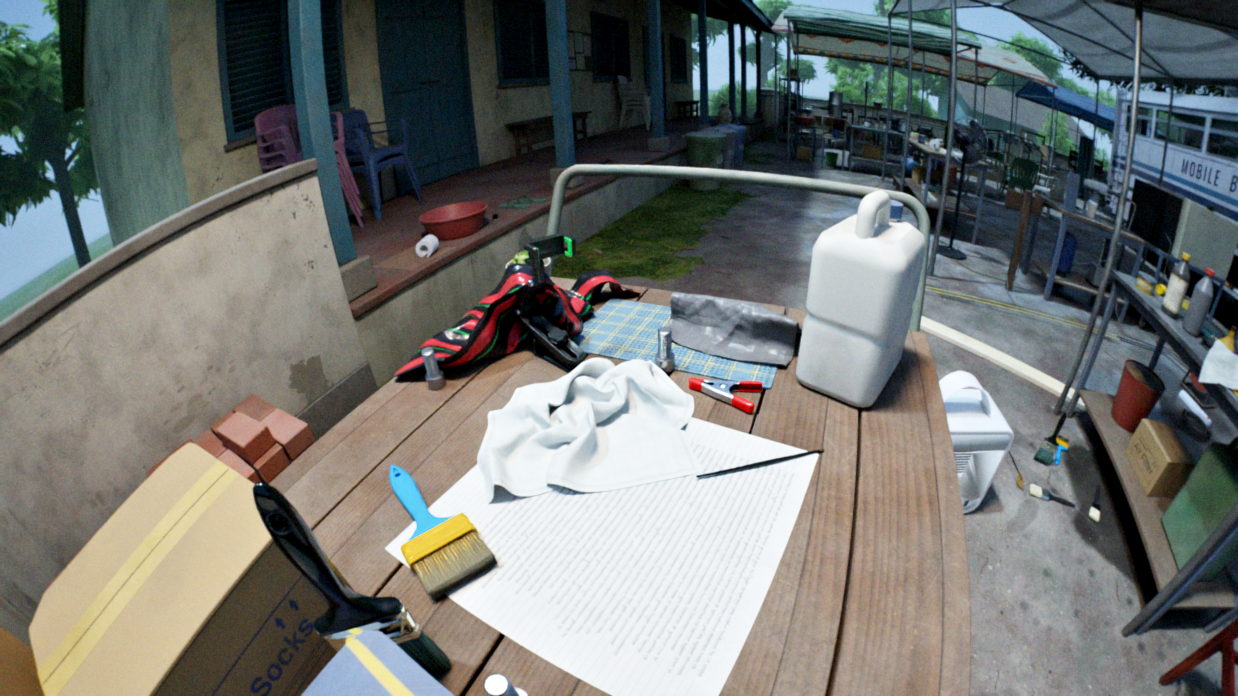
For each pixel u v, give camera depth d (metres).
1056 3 2.590
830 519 0.474
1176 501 0.763
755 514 0.489
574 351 0.745
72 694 0.104
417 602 0.403
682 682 0.338
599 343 0.804
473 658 0.357
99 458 0.788
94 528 0.742
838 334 0.600
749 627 0.378
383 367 2.060
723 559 0.444
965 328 2.321
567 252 0.700
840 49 11.194
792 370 0.719
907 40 5.976
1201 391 1.436
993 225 4.408
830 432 0.593
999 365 1.982
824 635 0.361
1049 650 0.789
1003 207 5.432
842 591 0.398
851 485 0.512
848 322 0.581
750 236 3.652
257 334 1.398
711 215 4.200
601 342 0.807
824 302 0.594
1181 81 1.811
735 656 0.354
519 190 3.555
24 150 3.951
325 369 1.735
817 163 7.148
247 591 0.244
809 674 0.331
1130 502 0.952
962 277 2.972
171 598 0.206
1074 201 2.218
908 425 0.591
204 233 1.103
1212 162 2.142
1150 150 3.452
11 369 0.473
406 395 0.704
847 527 0.462
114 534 0.237
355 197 2.961
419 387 0.722
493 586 0.424
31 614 0.443
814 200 4.773
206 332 1.187
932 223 4.216
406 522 0.491
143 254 0.892
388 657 0.205
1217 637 0.379
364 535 0.471
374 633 0.220
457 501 0.519
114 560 0.215
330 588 0.248
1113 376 1.809
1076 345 2.117
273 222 1.366
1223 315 2.596
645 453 0.578
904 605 0.371
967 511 1.263
